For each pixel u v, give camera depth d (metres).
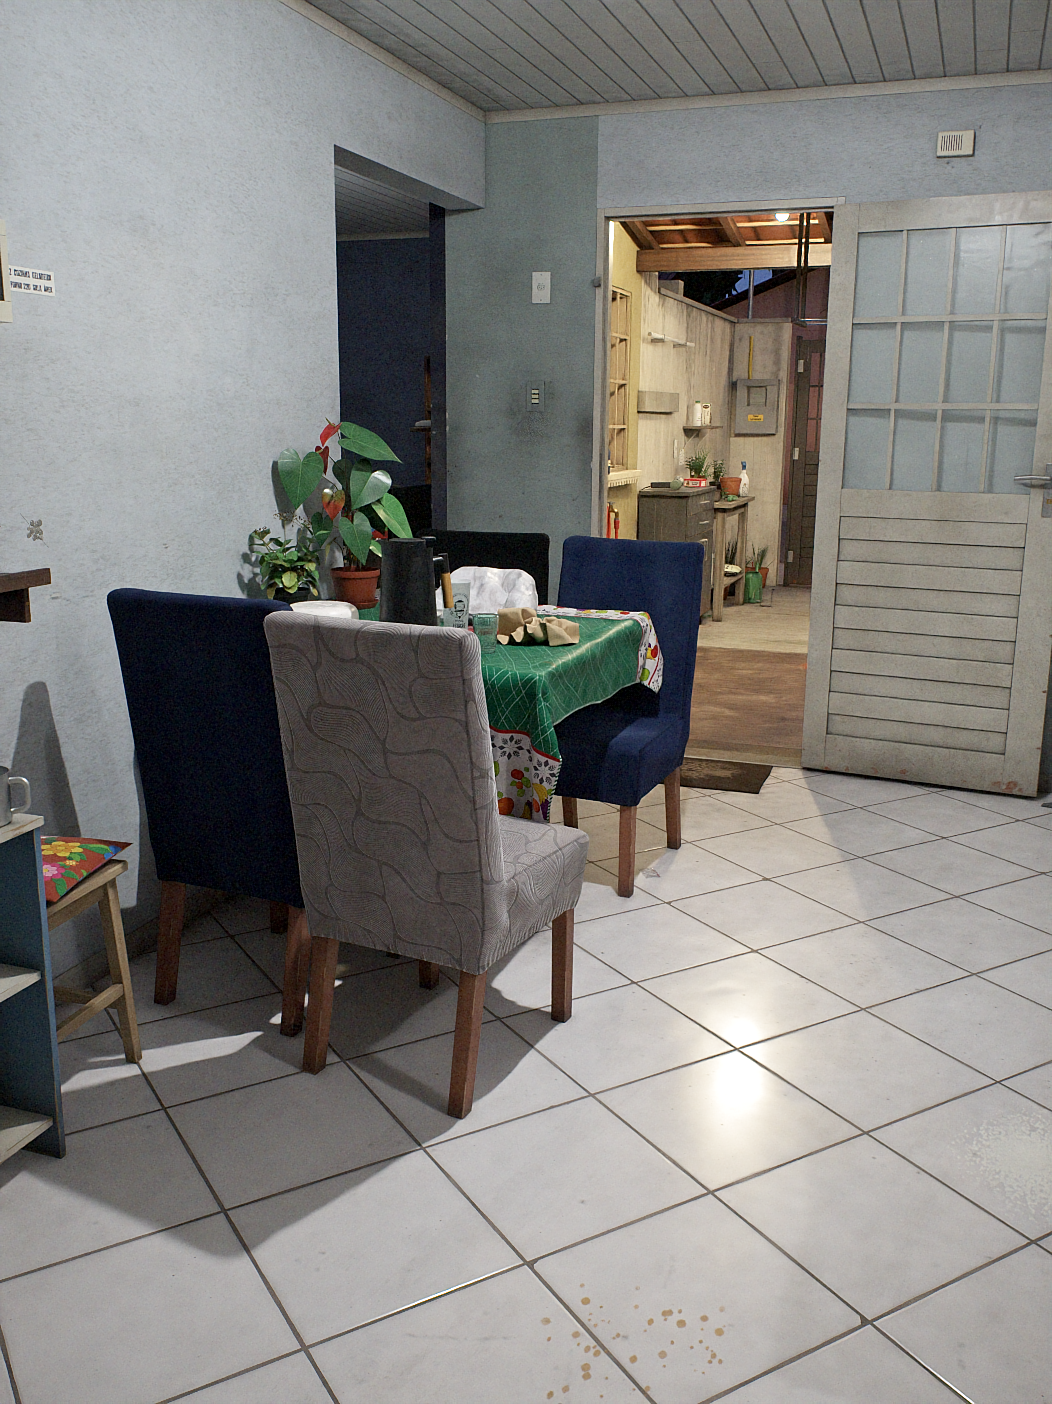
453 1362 1.838
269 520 3.641
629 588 3.908
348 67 3.854
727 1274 2.032
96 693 2.978
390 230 8.004
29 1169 2.298
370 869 2.468
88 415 2.870
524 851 2.637
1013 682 4.522
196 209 3.189
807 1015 2.919
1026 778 4.567
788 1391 1.789
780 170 4.563
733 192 4.633
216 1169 2.303
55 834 2.882
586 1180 2.280
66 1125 2.441
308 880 2.586
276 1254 2.071
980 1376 1.820
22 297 2.646
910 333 4.530
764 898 3.630
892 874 3.831
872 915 3.512
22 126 2.606
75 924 2.975
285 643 2.390
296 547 3.534
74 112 2.746
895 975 3.133
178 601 2.632
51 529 2.787
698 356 8.954
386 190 6.588
